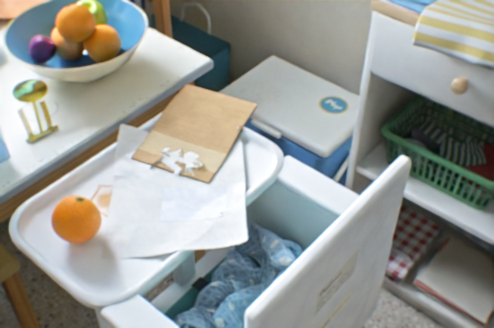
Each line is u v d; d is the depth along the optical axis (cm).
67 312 168.8
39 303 170.9
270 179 101.1
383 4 120.6
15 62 125.2
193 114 112.7
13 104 115.3
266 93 184.2
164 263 88.5
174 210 97.5
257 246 110.5
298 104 180.4
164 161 104.9
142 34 118.6
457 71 117.0
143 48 128.9
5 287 127.5
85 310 169.3
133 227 95.1
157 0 167.0
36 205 98.0
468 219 140.0
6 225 191.3
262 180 100.6
